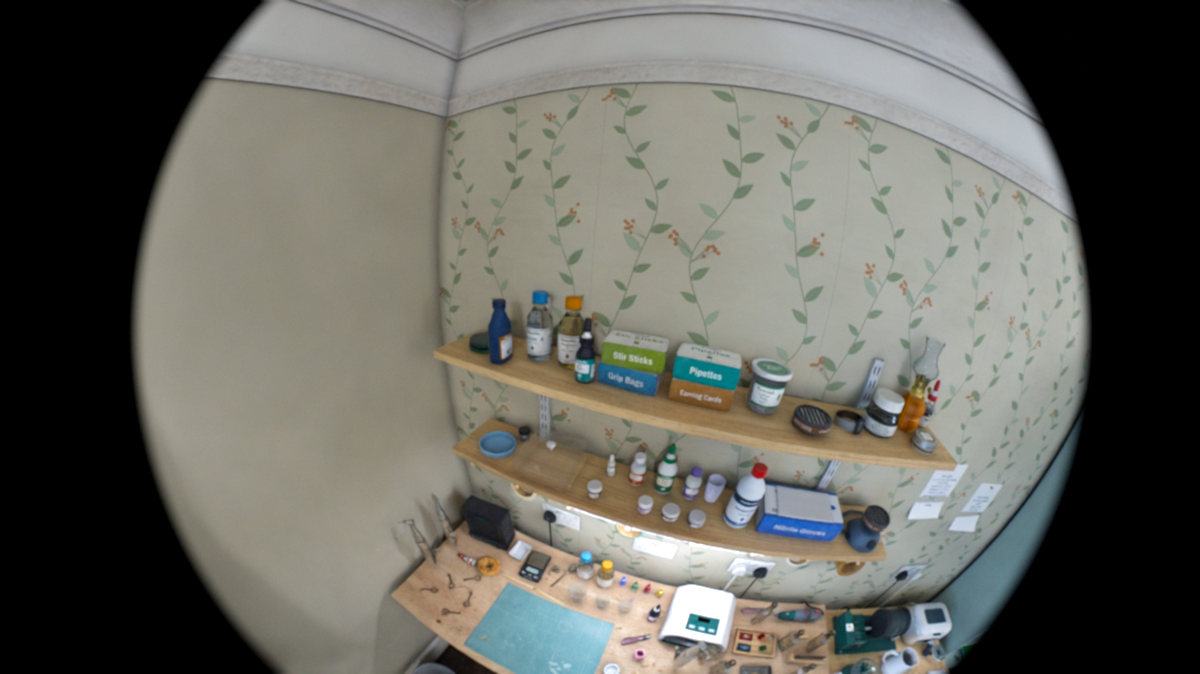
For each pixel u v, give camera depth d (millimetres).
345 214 515
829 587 702
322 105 349
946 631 305
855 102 371
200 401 220
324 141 394
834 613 650
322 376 526
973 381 404
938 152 327
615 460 820
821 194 474
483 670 825
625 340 586
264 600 239
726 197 546
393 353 742
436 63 573
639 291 663
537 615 715
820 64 376
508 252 749
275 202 336
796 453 437
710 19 418
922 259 416
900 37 253
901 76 303
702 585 883
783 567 741
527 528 1103
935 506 495
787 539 534
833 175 452
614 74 520
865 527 469
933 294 421
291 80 250
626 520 613
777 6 341
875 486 570
